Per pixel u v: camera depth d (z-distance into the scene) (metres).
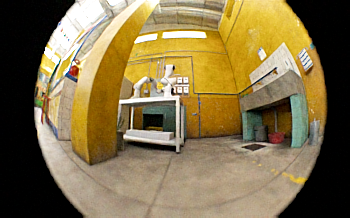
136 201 0.223
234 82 2.555
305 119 0.285
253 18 0.954
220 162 0.700
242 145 1.127
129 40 0.880
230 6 1.558
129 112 2.460
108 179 0.310
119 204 0.159
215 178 0.451
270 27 0.647
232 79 2.578
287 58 0.555
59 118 0.384
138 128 2.357
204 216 0.155
